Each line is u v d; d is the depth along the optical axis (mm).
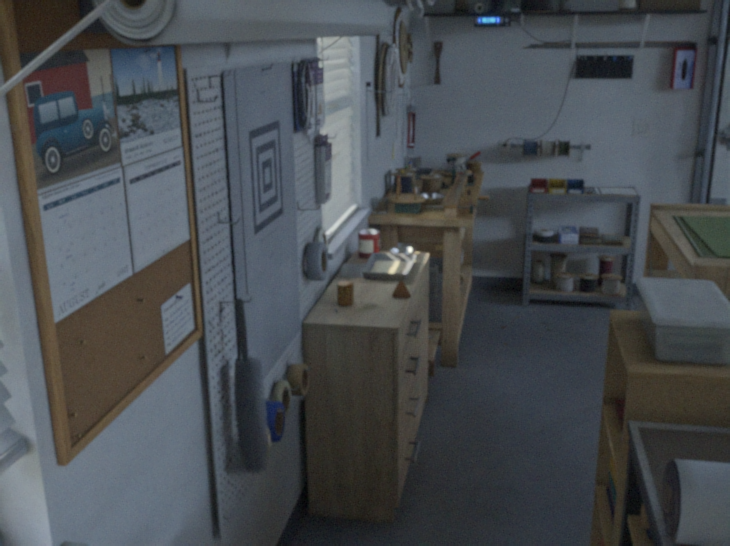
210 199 1930
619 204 5385
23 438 1286
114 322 1515
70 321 1362
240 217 2122
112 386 1518
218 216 1988
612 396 2411
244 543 2393
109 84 1452
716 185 5160
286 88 2491
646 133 5213
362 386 2868
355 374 2859
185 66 1810
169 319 1758
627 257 5454
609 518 2325
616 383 2397
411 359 3138
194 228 1859
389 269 3435
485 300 5494
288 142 2539
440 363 4462
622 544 1954
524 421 3793
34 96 1228
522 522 3016
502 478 3312
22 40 1195
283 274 2550
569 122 5289
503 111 5346
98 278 1440
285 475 2816
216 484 2068
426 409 3922
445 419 3819
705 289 2151
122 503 1604
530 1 4913
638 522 1895
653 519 1542
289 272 2618
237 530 2323
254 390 2072
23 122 1195
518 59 5231
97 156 1421
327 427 2944
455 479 3308
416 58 5349
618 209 5396
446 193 4736
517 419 3813
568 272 5395
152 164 1634
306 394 2920
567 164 5371
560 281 5323
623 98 5183
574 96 5235
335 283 3268
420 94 5414
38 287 1264
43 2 1243
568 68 5191
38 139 1243
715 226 2873
